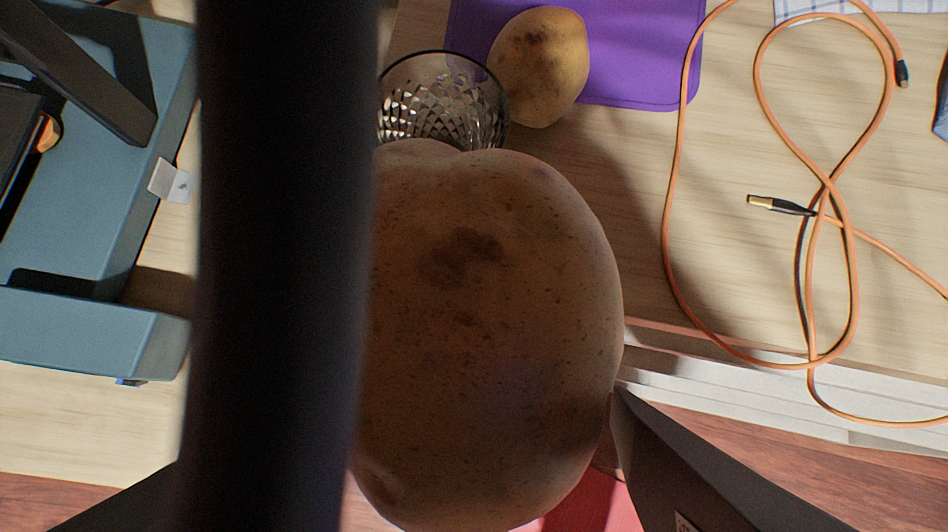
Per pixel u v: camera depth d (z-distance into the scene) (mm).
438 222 93
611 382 102
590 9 449
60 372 589
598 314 97
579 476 107
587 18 447
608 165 416
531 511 101
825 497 1157
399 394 87
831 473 1169
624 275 392
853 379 511
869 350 382
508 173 100
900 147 423
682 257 397
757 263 397
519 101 373
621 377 879
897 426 405
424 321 88
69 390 585
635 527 1119
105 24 642
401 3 449
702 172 415
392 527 1119
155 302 610
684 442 97
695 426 1185
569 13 374
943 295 389
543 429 92
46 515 1118
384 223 95
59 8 645
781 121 428
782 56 443
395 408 88
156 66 631
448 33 441
